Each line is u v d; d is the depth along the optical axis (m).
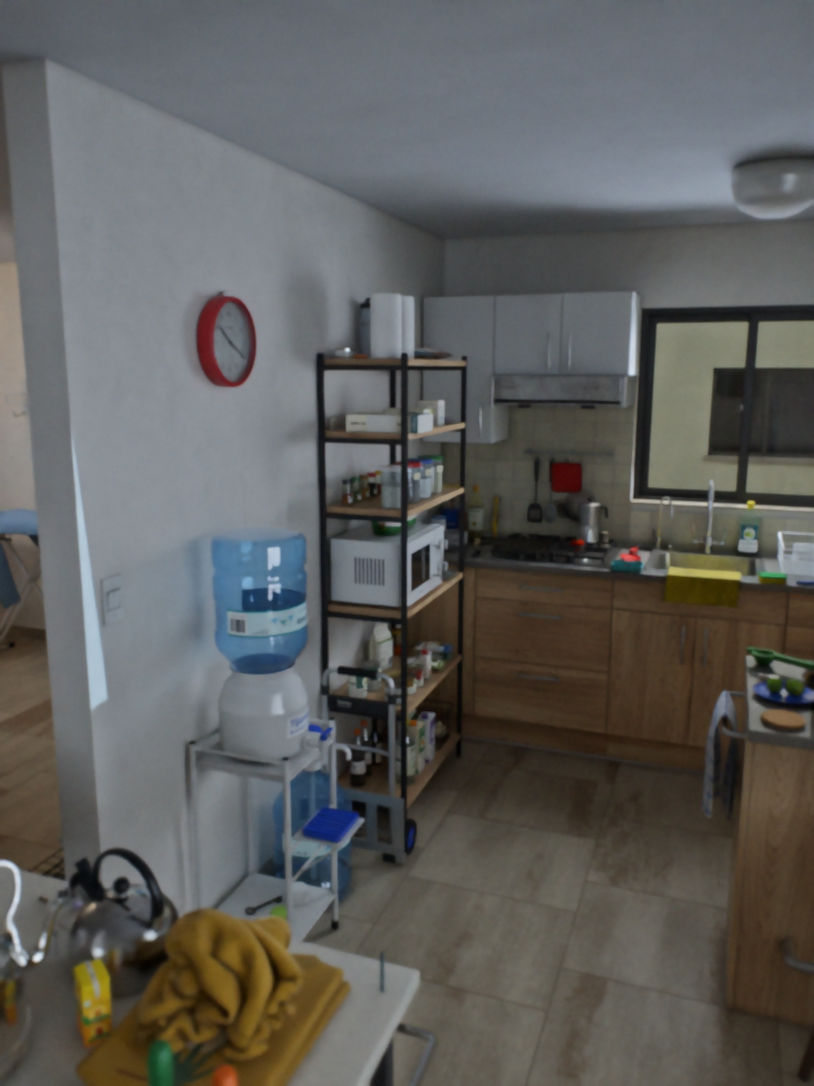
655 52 1.813
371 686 3.469
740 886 2.376
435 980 2.561
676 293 4.040
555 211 3.629
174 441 2.371
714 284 3.976
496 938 2.751
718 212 3.649
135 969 1.423
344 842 2.482
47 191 1.906
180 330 2.363
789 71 1.928
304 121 2.318
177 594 2.432
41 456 2.041
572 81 1.996
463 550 3.852
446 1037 2.343
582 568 3.811
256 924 1.352
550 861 3.182
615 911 2.889
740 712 3.705
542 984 2.545
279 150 2.625
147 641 2.318
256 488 2.802
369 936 2.760
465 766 3.945
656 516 4.241
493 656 4.056
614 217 3.770
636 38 1.737
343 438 3.160
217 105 2.179
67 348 1.968
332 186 3.138
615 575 3.749
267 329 2.800
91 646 2.111
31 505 5.618
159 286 2.264
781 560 3.760
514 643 4.008
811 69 1.915
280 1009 1.278
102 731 2.171
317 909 2.684
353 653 3.647
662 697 3.811
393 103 2.161
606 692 3.896
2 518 5.071
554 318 3.923
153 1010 1.267
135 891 1.499
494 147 2.587
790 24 1.666
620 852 3.242
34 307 1.972
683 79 1.981
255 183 2.672
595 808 3.567
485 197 3.336
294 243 2.929
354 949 2.698
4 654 5.493
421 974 2.587
